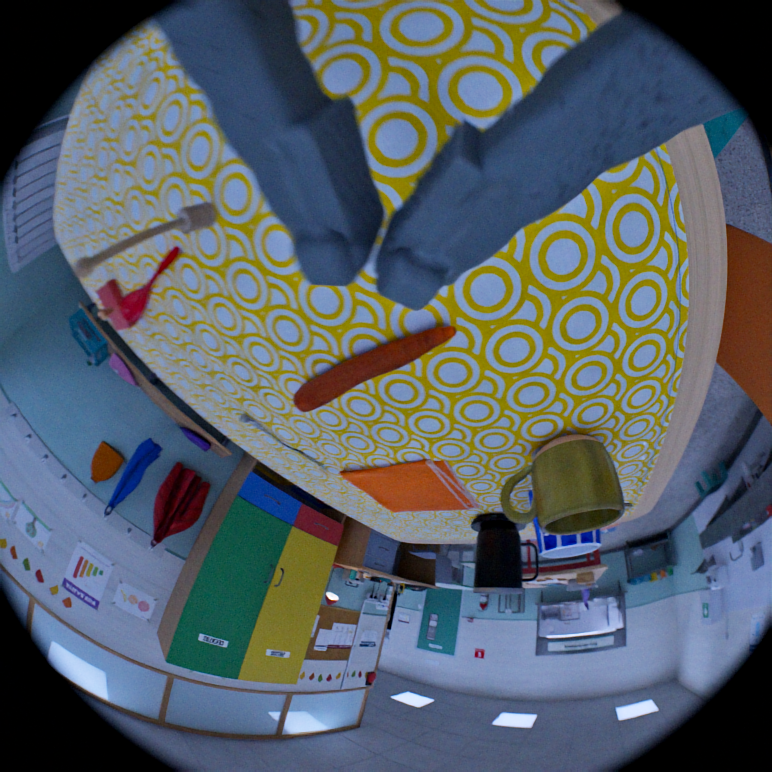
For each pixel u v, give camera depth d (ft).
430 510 1.375
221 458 5.617
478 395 0.683
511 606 11.275
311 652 4.888
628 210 0.282
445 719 5.011
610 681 4.132
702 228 0.219
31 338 1.700
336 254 0.167
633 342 0.455
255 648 3.054
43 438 1.829
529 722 3.650
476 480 1.032
